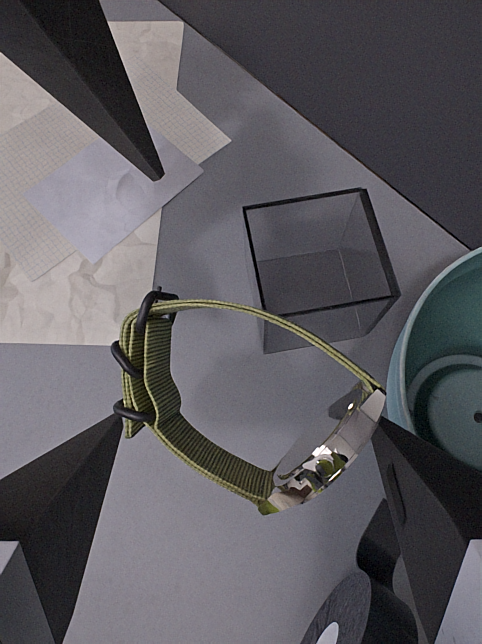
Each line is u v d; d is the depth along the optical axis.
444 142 0.277
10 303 0.316
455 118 0.259
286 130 0.367
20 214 0.342
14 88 0.392
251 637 0.240
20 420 0.286
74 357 0.301
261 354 0.298
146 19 0.420
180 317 0.309
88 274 0.323
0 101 0.386
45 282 0.321
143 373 0.125
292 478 0.112
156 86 0.387
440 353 0.280
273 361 0.296
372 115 0.310
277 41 0.336
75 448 0.112
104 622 0.245
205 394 0.289
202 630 0.242
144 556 0.256
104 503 0.267
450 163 0.284
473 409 0.265
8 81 0.395
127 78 0.108
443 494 0.091
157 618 0.245
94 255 0.328
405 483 0.107
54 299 0.316
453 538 0.082
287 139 0.364
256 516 0.262
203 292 0.316
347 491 0.266
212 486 0.269
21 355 0.302
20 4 0.088
